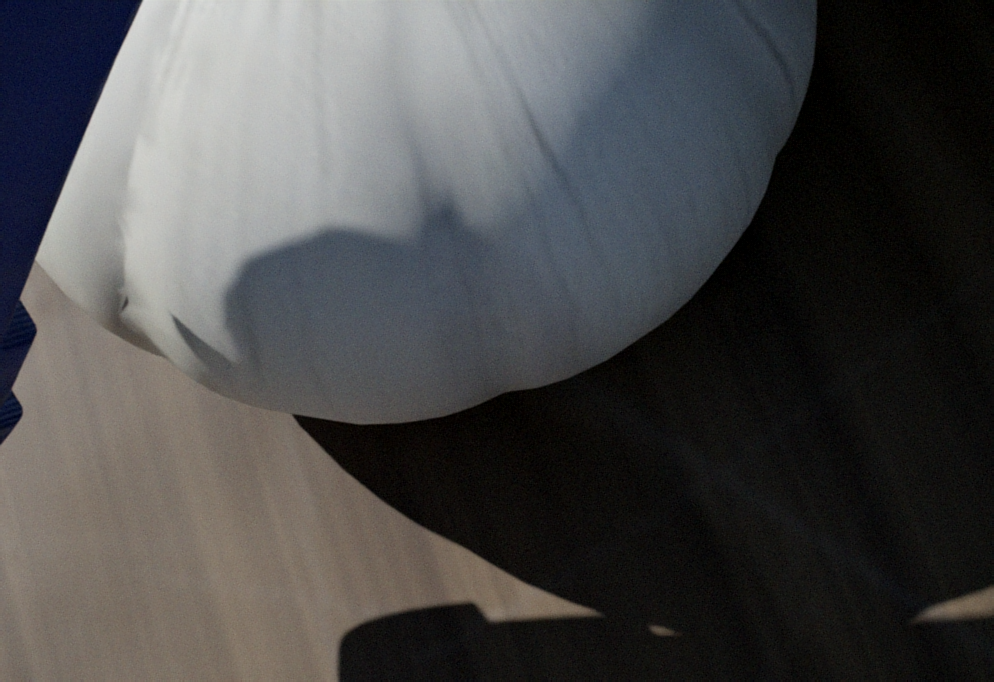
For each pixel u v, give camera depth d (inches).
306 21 2.66
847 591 3.74
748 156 3.09
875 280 4.05
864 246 4.09
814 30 3.36
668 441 3.94
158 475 4.04
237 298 2.91
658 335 4.06
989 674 3.62
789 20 3.16
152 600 3.91
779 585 3.77
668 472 3.91
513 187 2.78
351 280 2.84
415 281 2.85
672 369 4.02
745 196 3.17
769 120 3.16
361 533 3.93
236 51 2.69
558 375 3.31
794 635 3.71
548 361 3.18
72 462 4.08
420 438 4.01
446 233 2.81
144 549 3.97
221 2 2.69
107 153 2.86
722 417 3.95
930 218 4.11
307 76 2.68
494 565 3.86
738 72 3.00
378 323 2.91
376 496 3.96
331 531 3.94
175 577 3.93
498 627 3.80
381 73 2.68
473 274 2.89
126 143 2.83
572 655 3.75
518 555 3.87
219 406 4.10
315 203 2.76
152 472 4.05
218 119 2.73
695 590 3.79
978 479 3.81
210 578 3.92
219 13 2.69
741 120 3.03
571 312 3.02
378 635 3.82
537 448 3.97
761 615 3.74
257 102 2.70
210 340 3.04
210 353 3.08
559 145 2.77
